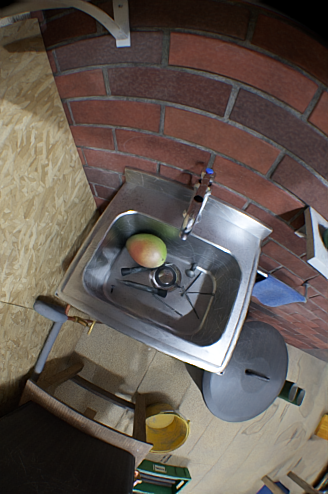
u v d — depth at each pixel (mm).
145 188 421
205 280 479
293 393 684
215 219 393
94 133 313
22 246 386
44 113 221
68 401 1033
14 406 556
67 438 406
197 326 447
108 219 397
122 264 497
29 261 435
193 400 1022
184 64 111
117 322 335
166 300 467
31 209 358
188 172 336
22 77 113
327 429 597
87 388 898
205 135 228
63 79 170
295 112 96
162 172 364
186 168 324
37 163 298
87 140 341
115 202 409
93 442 446
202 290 472
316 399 879
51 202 413
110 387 1067
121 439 480
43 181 346
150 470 743
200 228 386
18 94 139
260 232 358
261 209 314
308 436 743
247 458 804
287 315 681
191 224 291
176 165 329
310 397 901
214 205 368
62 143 324
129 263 497
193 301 465
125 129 285
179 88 159
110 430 492
